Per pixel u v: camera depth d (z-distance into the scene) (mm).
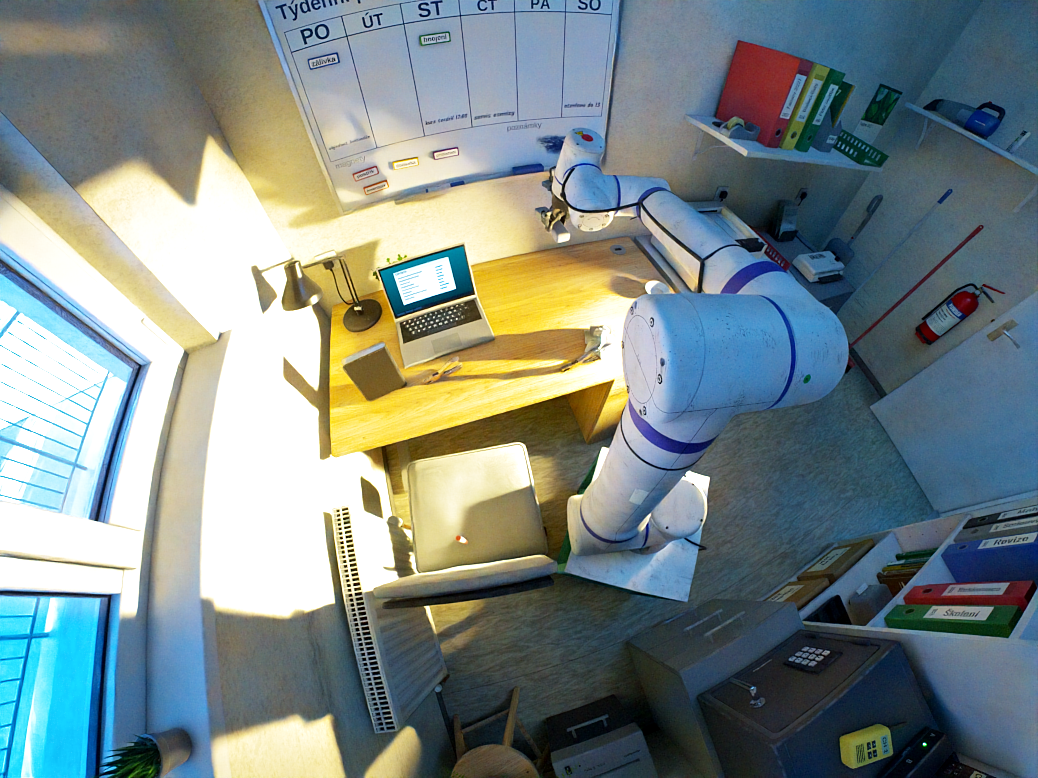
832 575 1002
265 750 325
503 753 729
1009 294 869
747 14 678
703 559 1406
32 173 213
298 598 622
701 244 467
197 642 308
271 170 801
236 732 301
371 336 1233
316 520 846
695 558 912
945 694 334
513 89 832
